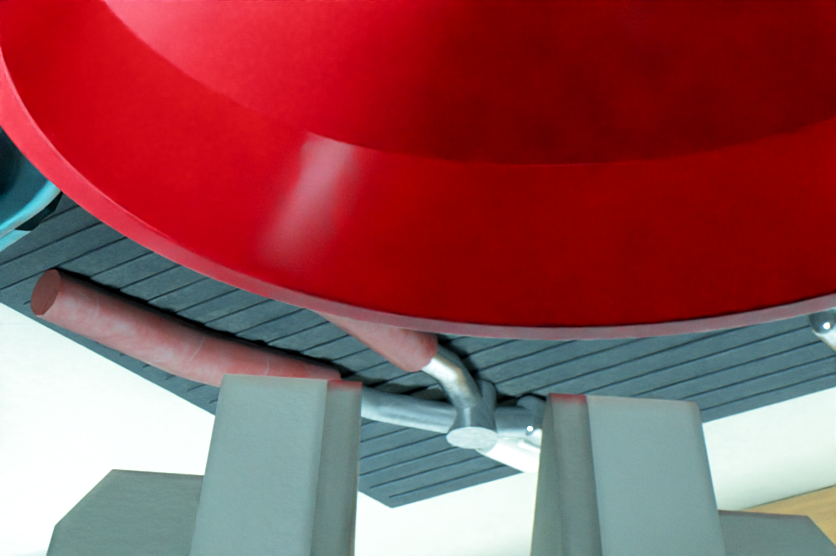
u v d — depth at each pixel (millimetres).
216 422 100
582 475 95
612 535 91
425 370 485
